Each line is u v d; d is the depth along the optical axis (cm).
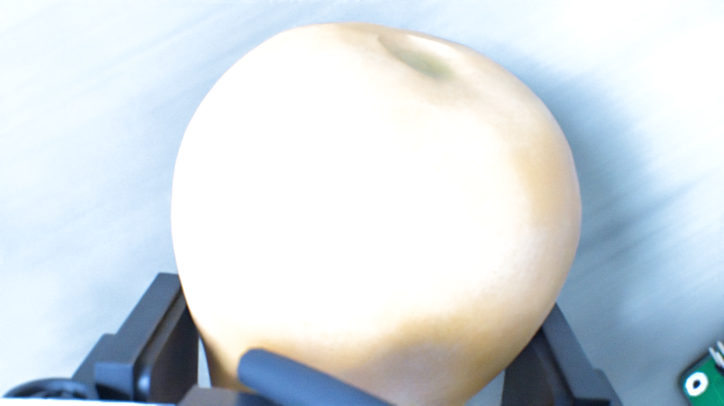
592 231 19.8
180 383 14.2
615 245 20.1
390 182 11.4
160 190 16.9
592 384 12.1
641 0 18.4
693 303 21.2
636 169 19.6
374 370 12.1
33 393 11.5
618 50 18.6
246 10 16.3
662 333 21.2
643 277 20.6
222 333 12.8
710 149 20.0
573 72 18.5
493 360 12.9
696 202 20.3
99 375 11.7
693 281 21.0
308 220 11.4
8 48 15.4
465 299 11.7
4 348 17.0
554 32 18.1
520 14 17.8
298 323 11.8
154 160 16.7
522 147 12.4
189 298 13.4
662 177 19.9
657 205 20.1
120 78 16.1
